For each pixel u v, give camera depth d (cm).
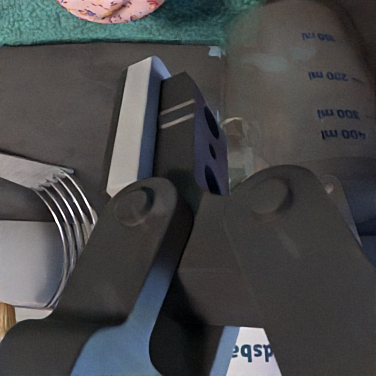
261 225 6.2
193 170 8.3
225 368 7.9
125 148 8.7
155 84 10.1
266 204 6.2
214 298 7.4
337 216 5.8
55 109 35.5
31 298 50.0
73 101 34.8
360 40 30.2
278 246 5.9
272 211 6.1
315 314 5.2
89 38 29.1
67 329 5.9
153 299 6.6
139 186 7.7
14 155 40.6
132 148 8.6
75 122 37.1
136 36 29.1
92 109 35.7
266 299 5.5
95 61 31.2
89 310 6.6
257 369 35.1
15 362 5.8
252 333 36.0
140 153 8.5
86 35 28.8
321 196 6.1
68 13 27.2
